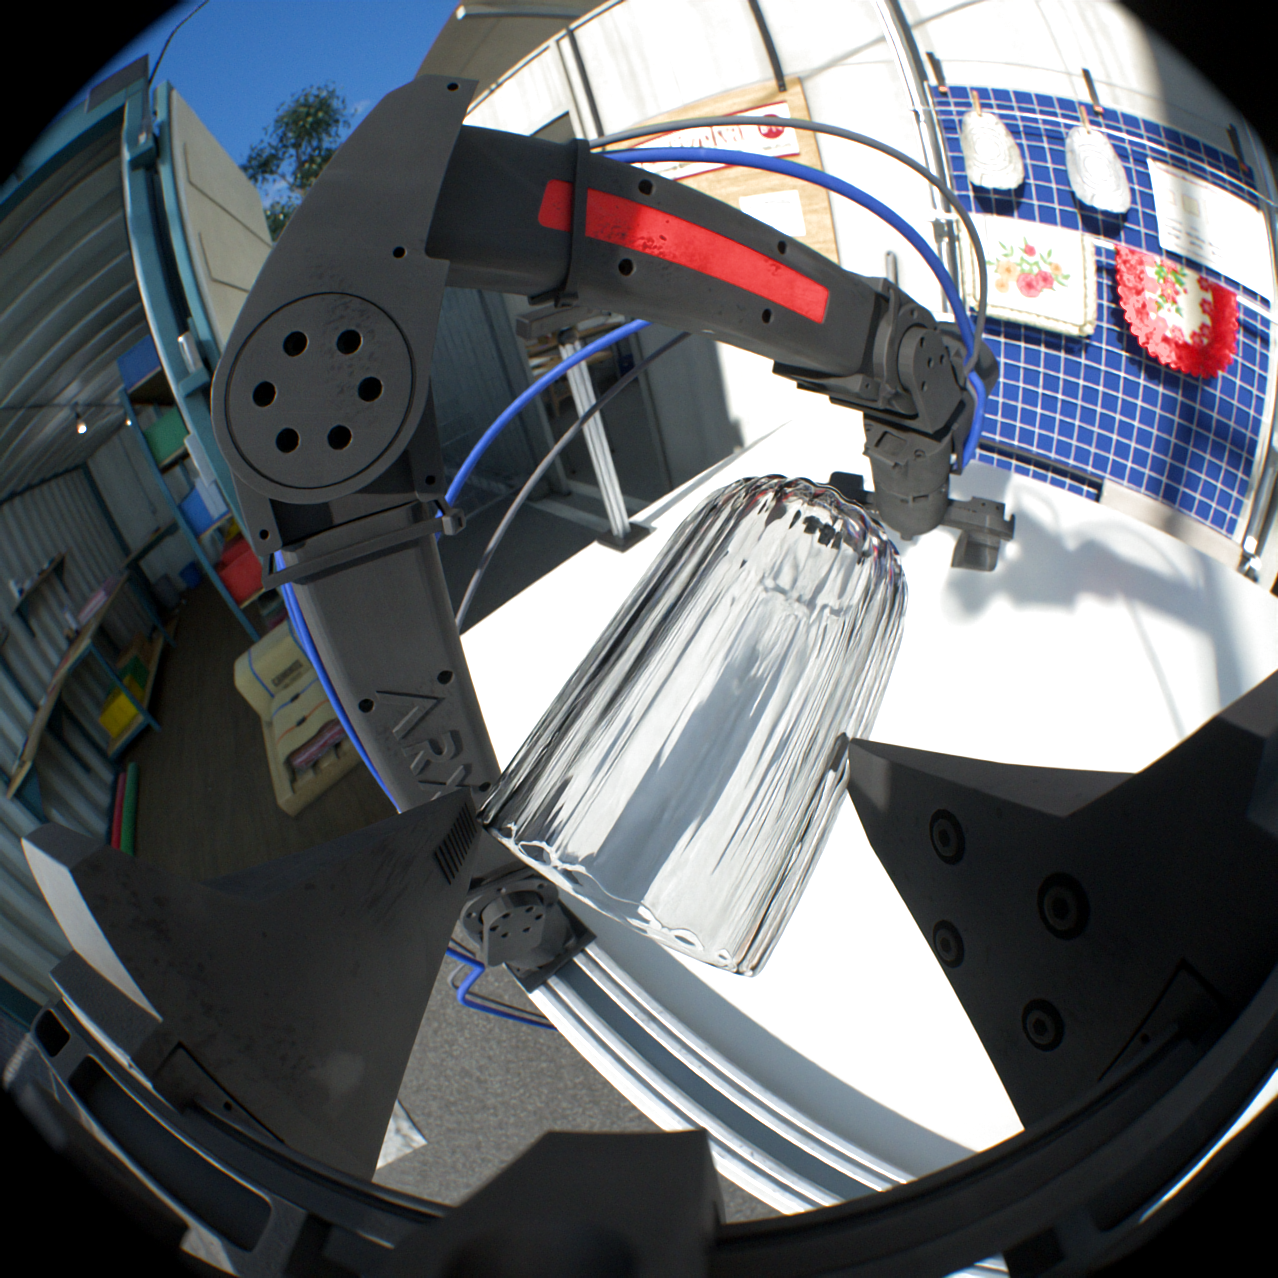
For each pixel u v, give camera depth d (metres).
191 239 0.413
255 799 1.729
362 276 0.081
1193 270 0.301
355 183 0.066
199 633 3.294
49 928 0.651
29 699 1.241
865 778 0.082
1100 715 0.364
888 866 0.074
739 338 0.177
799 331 0.169
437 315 0.097
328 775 1.699
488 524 3.110
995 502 0.324
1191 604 0.405
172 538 4.187
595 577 0.711
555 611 0.672
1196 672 0.340
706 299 0.145
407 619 0.149
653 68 0.876
